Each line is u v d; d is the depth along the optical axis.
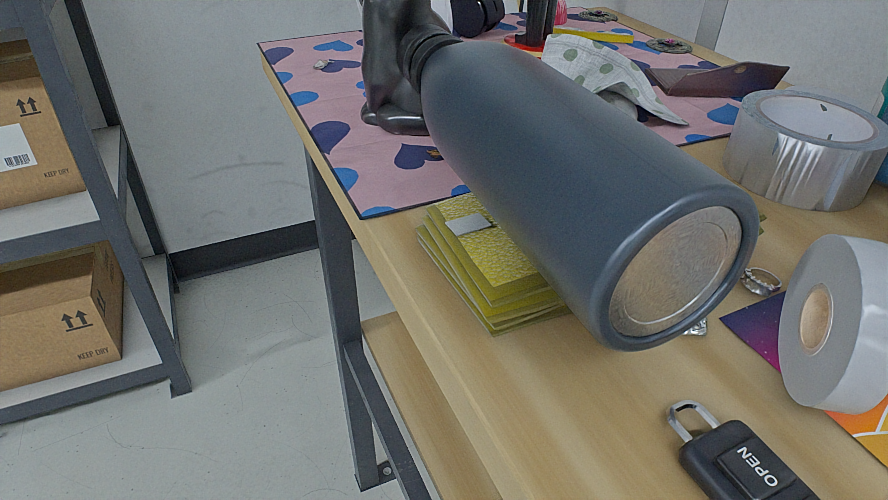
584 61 0.507
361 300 1.623
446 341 0.280
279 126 1.539
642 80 0.510
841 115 0.412
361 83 0.546
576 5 0.872
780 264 0.334
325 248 0.767
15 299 1.136
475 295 0.281
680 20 0.696
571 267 0.211
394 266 0.326
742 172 0.405
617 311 0.213
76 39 1.215
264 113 1.501
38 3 0.792
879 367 0.202
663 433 0.239
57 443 1.224
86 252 1.263
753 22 0.604
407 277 0.319
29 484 1.142
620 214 0.196
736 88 0.526
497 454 0.236
